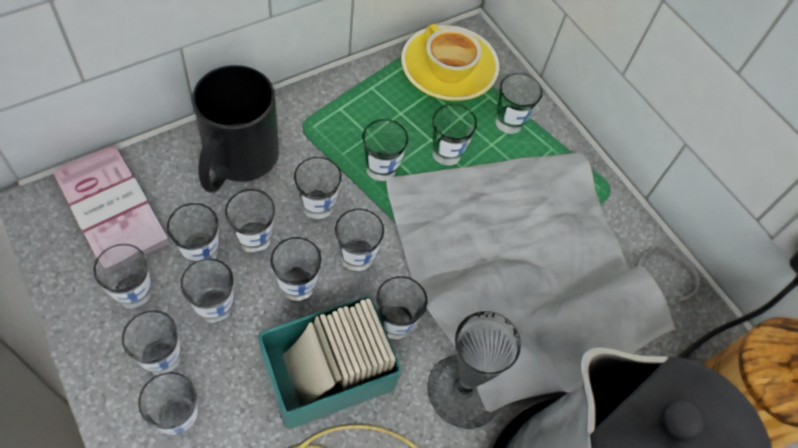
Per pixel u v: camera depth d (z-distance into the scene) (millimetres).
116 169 762
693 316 743
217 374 672
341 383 640
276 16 766
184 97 790
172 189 769
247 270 728
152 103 771
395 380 648
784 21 571
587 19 774
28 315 973
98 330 684
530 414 658
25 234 728
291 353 664
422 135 830
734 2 605
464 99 837
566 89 856
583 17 778
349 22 834
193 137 806
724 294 755
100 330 684
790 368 567
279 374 673
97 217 730
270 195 775
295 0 761
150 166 782
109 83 717
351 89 856
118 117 761
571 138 849
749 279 719
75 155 772
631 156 802
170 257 729
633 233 789
